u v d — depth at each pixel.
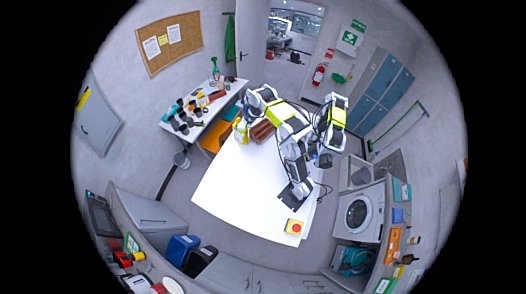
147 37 0.267
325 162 0.413
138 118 0.624
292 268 0.945
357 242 1.073
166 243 0.618
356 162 1.611
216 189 0.542
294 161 0.373
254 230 0.467
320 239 1.153
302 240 1.146
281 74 3.072
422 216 0.314
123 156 0.528
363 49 1.012
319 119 0.537
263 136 0.719
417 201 0.467
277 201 0.548
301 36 4.349
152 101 0.720
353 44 0.975
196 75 1.132
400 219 0.453
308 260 1.004
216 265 0.587
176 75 0.856
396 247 0.339
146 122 0.737
